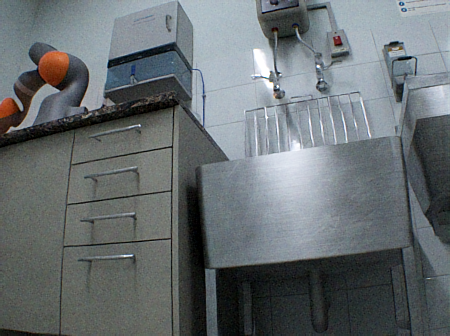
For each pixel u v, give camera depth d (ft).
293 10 5.927
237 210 3.758
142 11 6.744
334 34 6.161
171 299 3.509
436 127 3.859
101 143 4.380
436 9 5.938
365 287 4.823
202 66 6.823
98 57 7.743
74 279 3.867
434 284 4.562
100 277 3.790
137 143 4.229
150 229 3.820
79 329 3.650
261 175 3.795
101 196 4.125
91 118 4.418
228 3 7.237
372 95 5.726
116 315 3.597
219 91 6.527
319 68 5.350
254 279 4.582
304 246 3.479
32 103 7.892
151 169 4.059
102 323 3.607
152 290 3.589
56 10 8.910
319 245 3.444
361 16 6.299
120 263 3.782
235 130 6.178
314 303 3.952
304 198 3.610
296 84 6.159
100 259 3.704
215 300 3.590
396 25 6.027
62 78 5.452
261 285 5.221
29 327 3.819
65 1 8.933
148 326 3.472
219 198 3.846
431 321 4.409
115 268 3.778
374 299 4.731
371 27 6.168
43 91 7.912
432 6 5.980
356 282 4.878
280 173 3.747
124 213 3.813
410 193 5.071
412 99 3.952
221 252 3.678
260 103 6.221
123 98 6.458
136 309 3.564
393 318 4.572
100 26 8.103
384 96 5.664
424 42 5.775
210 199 3.869
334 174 3.596
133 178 4.085
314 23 6.511
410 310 3.063
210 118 6.387
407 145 4.656
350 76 5.941
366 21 6.236
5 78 8.026
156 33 6.421
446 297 4.455
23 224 4.324
